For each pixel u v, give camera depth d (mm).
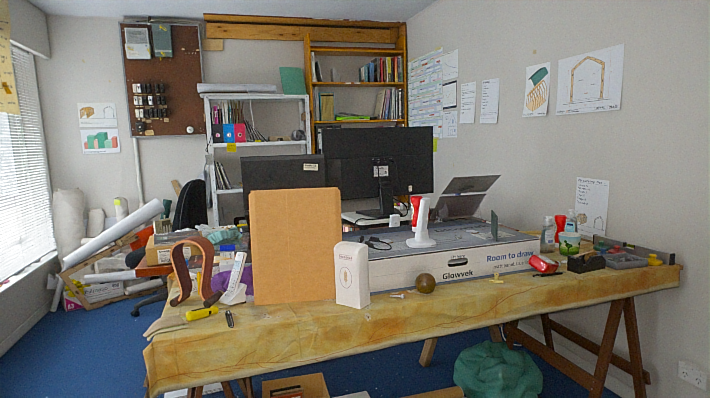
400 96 4377
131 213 4063
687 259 1816
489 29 3015
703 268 1757
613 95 2095
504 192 2985
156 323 1357
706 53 1688
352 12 3935
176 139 4086
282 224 1456
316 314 1403
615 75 2080
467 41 3290
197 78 3994
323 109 4180
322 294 1533
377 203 4724
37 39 3470
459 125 3490
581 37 2260
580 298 1665
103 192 3975
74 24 3744
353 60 4448
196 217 3366
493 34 2976
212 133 3840
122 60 3807
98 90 3858
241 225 2823
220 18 3943
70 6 3511
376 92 4559
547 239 2021
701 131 1726
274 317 1393
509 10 2796
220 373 1319
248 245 2337
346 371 2495
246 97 3869
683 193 1812
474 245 1675
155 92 3913
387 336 1459
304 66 4321
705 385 1751
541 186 2629
